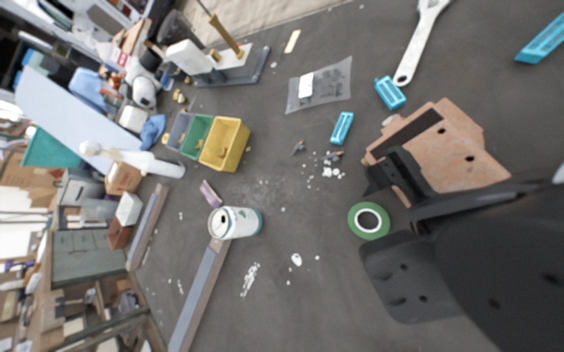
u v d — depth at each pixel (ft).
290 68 1.455
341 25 1.265
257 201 1.329
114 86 4.293
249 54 1.582
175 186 2.079
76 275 6.220
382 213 0.814
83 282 6.273
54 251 6.842
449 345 0.656
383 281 0.340
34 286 5.837
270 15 6.831
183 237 1.756
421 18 0.939
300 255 1.050
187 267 1.614
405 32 1.004
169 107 2.751
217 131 1.648
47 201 11.374
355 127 1.040
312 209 1.073
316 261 0.991
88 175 3.233
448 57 0.862
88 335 4.830
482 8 0.831
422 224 0.445
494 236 0.172
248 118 1.611
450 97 0.822
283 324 1.014
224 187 1.579
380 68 1.037
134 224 2.486
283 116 1.378
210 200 1.570
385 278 0.344
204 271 1.314
